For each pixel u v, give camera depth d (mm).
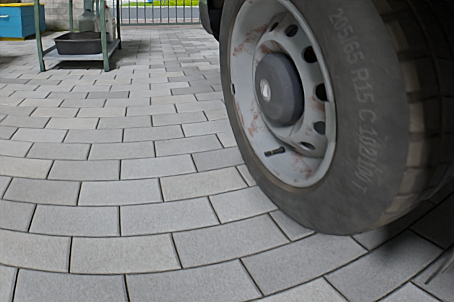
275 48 494
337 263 245
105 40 1301
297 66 396
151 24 3260
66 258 156
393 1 237
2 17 1692
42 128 569
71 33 1523
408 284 167
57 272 117
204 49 2148
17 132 489
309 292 182
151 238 277
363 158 215
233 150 653
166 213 358
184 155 601
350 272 220
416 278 176
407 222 325
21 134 488
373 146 208
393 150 193
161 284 170
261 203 426
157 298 138
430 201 377
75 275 127
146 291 147
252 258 263
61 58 1172
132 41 2361
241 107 599
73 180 385
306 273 226
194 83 1251
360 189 212
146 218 330
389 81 208
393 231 308
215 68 1563
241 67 635
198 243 288
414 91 198
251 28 603
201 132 749
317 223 271
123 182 432
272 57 463
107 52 1320
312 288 190
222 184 487
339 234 242
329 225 250
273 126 480
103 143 591
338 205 237
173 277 192
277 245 300
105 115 770
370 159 208
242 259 260
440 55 221
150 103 956
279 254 275
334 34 265
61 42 1222
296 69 428
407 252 243
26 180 311
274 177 417
